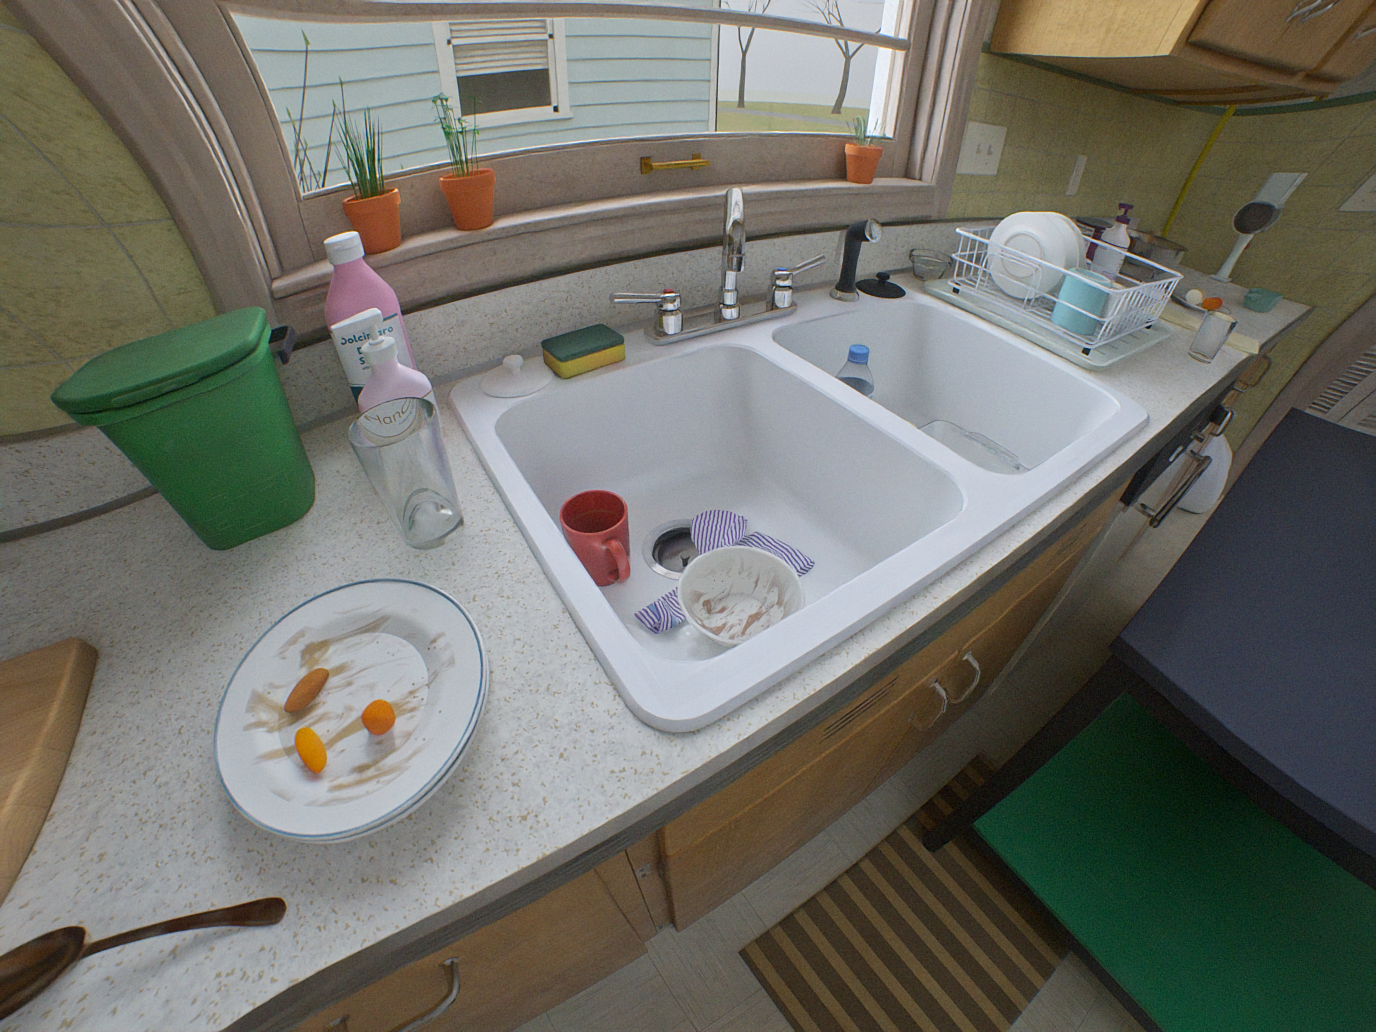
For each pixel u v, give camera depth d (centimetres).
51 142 35.9
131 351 37.1
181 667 35.9
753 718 35.9
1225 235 163.7
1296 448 88.6
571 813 30.9
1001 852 87.3
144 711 32.9
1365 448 89.8
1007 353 82.5
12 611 39.2
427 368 66.5
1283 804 44.0
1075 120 109.0
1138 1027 80.7
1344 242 142.5
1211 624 56.1
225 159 42.8
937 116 89.3
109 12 33.9
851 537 70.8
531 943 42.1
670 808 32.4
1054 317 83.9
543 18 54.4
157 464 36.7
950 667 68.2
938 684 65.6
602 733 34.8
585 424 70.6
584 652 39.4
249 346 36.9
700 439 83.7
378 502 51.0
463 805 30.8
